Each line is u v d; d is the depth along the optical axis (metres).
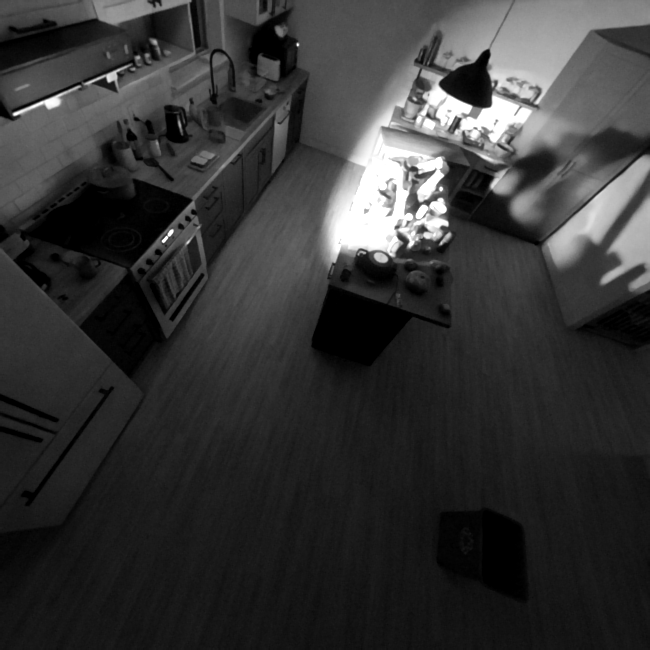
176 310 2.308
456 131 3.802
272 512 1.919
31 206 1.615
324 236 3.536
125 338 1.859
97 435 1.680
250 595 1.681
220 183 2.448
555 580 2.069
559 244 4.183
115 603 1.550
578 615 1.985
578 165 3.539
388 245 2.238
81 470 1.640
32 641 1.423
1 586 1.495
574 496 2.441
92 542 1.656
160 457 1.947
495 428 2.625
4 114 1.021
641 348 3.601
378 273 1.948
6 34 1.049
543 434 2.702
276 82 3.456
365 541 1.945
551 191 3.840
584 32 3.050
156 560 1.674
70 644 1.443
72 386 1.361
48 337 1.148
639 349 3.623
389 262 1.954
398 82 3.747
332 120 4.281
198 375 2.297
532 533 2.207
